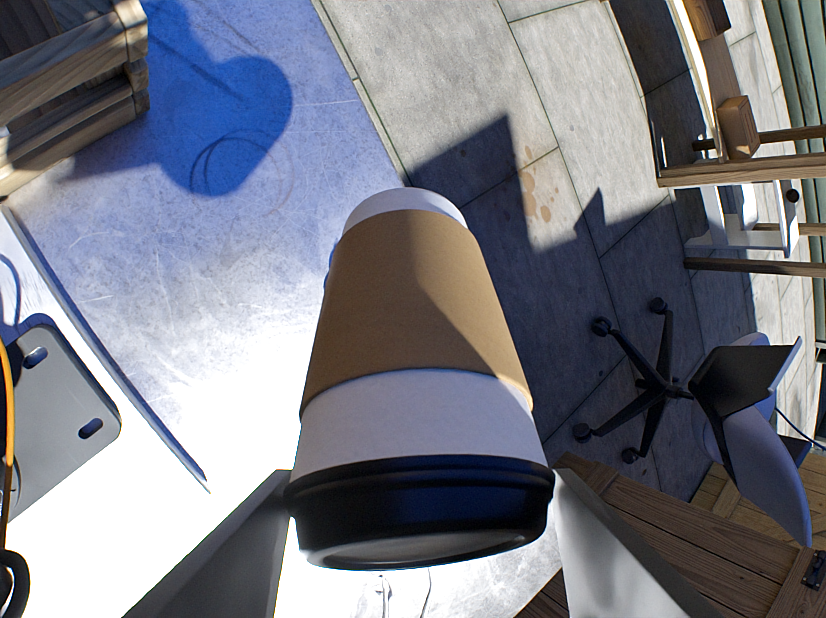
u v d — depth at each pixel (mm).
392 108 1194
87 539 223
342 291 121
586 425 1676
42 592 209
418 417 90
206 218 260
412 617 371
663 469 2129
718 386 1275
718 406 1224
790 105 2713
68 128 178
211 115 254
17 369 193
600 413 1782
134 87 185
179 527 266
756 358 1239
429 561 122
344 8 1091
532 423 107
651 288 1880
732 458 1242
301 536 92
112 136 227
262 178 274
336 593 330
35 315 204
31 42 187
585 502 89
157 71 234
